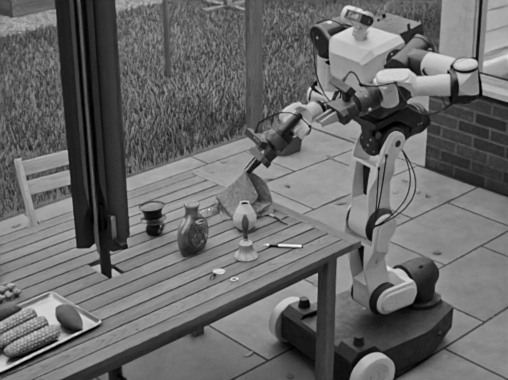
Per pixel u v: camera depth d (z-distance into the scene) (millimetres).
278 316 4105
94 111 3015
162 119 6769
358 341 3779
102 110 3034
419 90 3145
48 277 3248
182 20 9109
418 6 9533
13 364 2747
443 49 5622
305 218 3638
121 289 3172
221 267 3302
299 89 7235
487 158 5575
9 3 9482
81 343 2887
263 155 3619
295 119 3591
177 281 3217
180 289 3169
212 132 6526
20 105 7090
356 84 3516
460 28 5487
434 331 4006
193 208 3328
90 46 2930
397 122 3707
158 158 6122
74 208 3165
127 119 6779
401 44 3456
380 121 3621
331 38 3584
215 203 3768
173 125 6658
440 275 4716
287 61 7993
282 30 8698
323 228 3560
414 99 7101
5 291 3164
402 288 3975
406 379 3935
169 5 9697
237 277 3237
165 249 3426
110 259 3289
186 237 3331
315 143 6323
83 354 2826
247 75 6353
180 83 7498
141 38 8519
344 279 4697
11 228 5242
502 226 5193
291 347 4168
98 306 3075
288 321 4055
